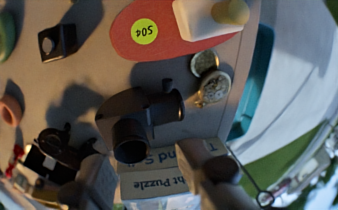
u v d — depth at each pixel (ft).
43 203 0.559
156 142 0.709
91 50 0.391
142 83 0.517
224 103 0.693
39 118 0.430
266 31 2.060
